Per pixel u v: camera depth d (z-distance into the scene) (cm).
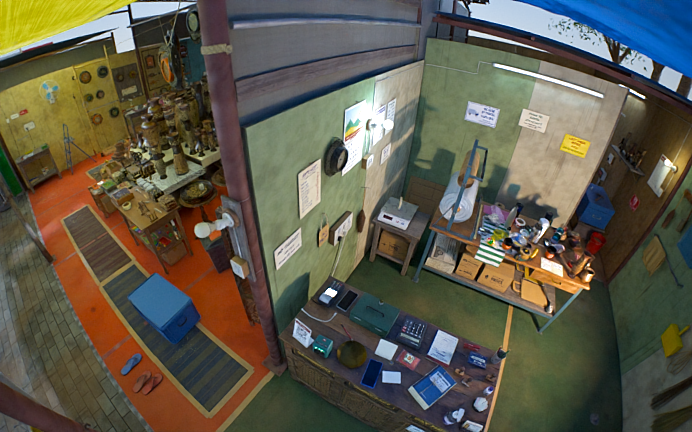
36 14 138.2
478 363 128.3
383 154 248.7
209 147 405.4
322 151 154.4
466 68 255.9
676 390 80.0
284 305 181.3
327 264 223.2
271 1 93.9
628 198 245.3
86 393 173.9
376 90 190.3
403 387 124.7
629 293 191.8
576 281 171.1
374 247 296.6
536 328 218.0
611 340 184.0
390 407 128.9
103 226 362.8
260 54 100.6
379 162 248.6
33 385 166.0
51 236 340.7
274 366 212.8
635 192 231.2
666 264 146.8
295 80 120.1
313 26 119.6
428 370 131.0
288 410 182.7
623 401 130.5
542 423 144.6
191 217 380.5
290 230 154.1
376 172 250.5
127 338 225.5
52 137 477.2
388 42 196.6
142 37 571.5
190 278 291.9
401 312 163.8
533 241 200.6
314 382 173.5
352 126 174.2
